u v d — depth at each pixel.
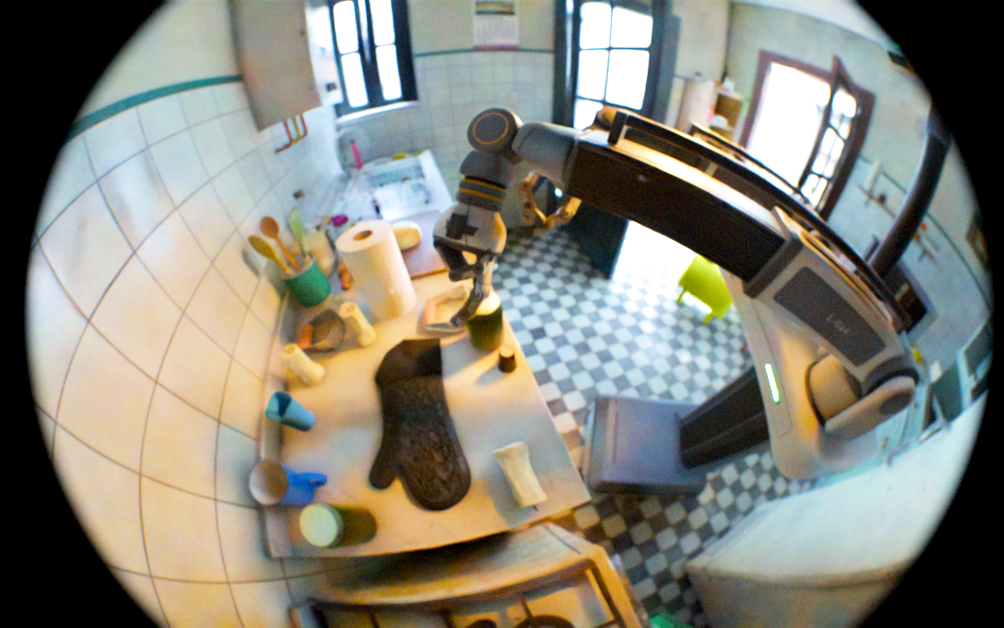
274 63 0.373
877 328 0.136
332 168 1.275
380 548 0.334
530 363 1.580
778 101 2.674
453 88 1.416
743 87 1.449
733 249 0.219
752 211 0.198
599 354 1.608
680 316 1.792
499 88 1.498
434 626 0.250
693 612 0.578
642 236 2.463
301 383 0.546
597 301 1.894
